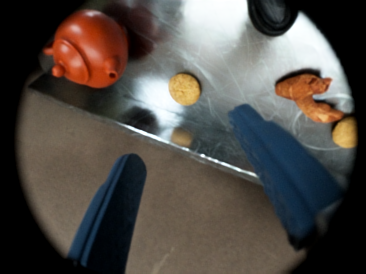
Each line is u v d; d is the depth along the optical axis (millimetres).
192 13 112
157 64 163
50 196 167
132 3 120
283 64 114
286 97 123
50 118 244
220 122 192
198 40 128
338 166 163
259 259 143
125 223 58
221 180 196
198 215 169
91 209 55
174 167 204
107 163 201
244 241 154
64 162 197
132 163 79
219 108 176
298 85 108
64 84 243
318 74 107
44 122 237
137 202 72
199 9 108
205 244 152
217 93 162
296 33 94
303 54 102
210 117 192
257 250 149
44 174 183
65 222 152
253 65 125
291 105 137
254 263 141
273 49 109
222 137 191
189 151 178
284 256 144
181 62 150
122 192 64
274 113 152
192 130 195
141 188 79
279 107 144
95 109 209
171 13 117
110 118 200
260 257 144
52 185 176
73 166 194
